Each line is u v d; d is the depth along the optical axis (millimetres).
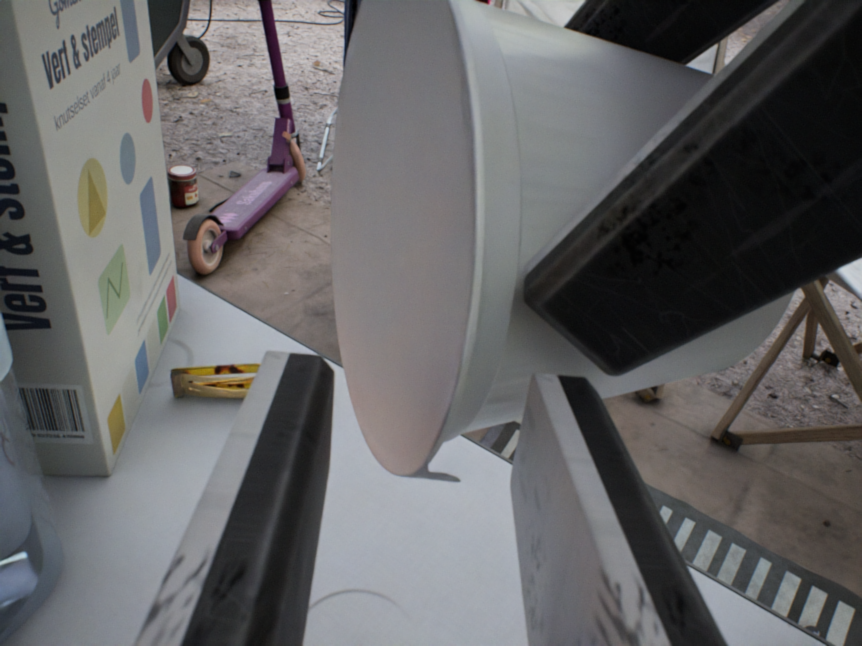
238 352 484
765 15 6402
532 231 103
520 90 104
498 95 101
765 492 1403
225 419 429
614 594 58
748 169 81
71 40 302
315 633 323
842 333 1226
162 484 383
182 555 57
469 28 105
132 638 312
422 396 117
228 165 2414
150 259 432
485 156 98
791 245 86
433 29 107
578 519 69
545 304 96
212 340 492
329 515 379
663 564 62
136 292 408
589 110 110
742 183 82
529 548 89
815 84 75
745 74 78
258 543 59
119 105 363
